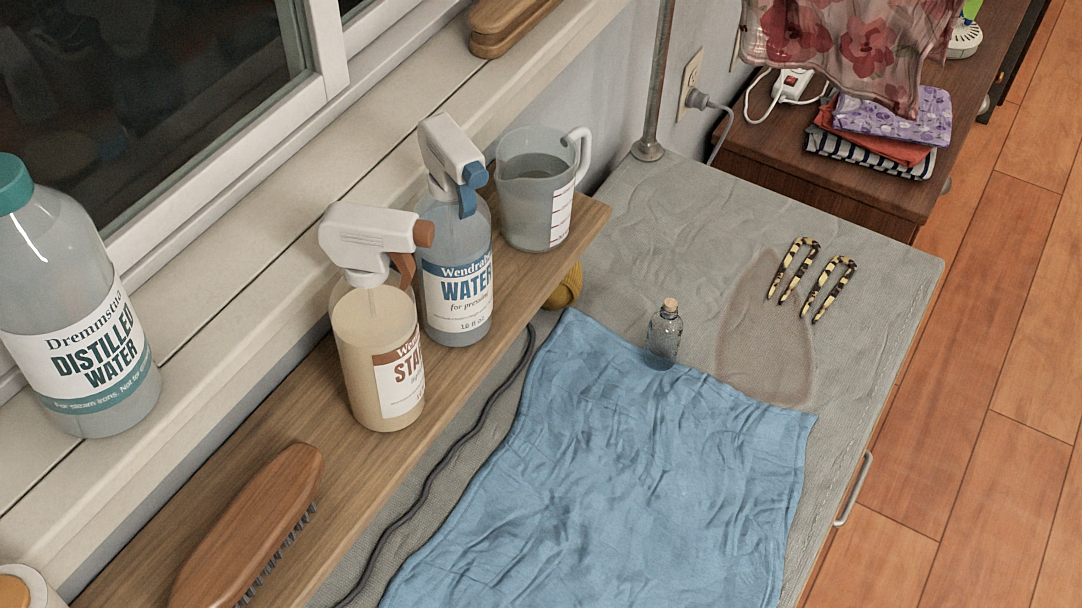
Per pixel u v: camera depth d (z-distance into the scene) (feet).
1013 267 8.212
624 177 4.516
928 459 6.958
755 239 4.283
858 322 3.993
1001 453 7.009
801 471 3.513
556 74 3.657
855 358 3.872
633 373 3.784
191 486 2.662
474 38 3.184
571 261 3.267
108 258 2.092
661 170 4.556
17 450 2.212
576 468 3.503
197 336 2.440
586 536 3.331
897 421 7.162
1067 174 9.005
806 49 3.768
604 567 3.258
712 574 3.256
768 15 3.753
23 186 1.792
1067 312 7.903
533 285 3.173
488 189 3.460
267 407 2.836
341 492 2.665
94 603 2.440
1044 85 9.883
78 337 1.981
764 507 3.418
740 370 3.816
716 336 3.923
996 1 7.148
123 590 2.464
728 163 6.209
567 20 3.379
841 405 3.723
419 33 3.225
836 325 3.979
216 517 2.604
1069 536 6.593
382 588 3.194
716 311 4.008
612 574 3.244
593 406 3.675
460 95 3.093
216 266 2.593
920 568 6.411
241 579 2.355
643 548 3.312
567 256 3.261
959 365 7.517
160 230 2.544
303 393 2.872
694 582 3.236
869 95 3.775
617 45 4.208
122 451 2.219
